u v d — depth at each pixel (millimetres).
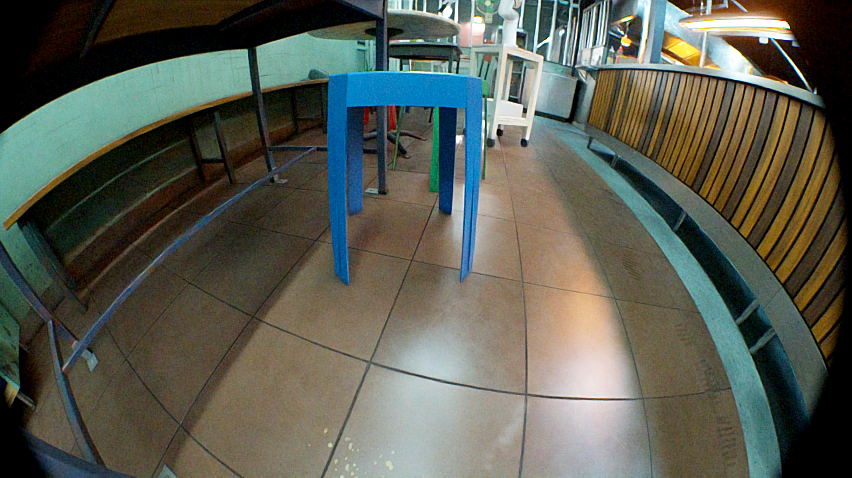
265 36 614
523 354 441
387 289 572
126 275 515
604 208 977
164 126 765
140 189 729
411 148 1439
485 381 400
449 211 835
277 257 641
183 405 288
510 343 462
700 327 422
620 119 1342
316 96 1958
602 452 260
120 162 581
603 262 666
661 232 852
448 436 323
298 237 716
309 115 1957
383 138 797
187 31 372
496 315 519
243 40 594
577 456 267
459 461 289
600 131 1686
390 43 1612
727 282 561
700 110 553
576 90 3299
